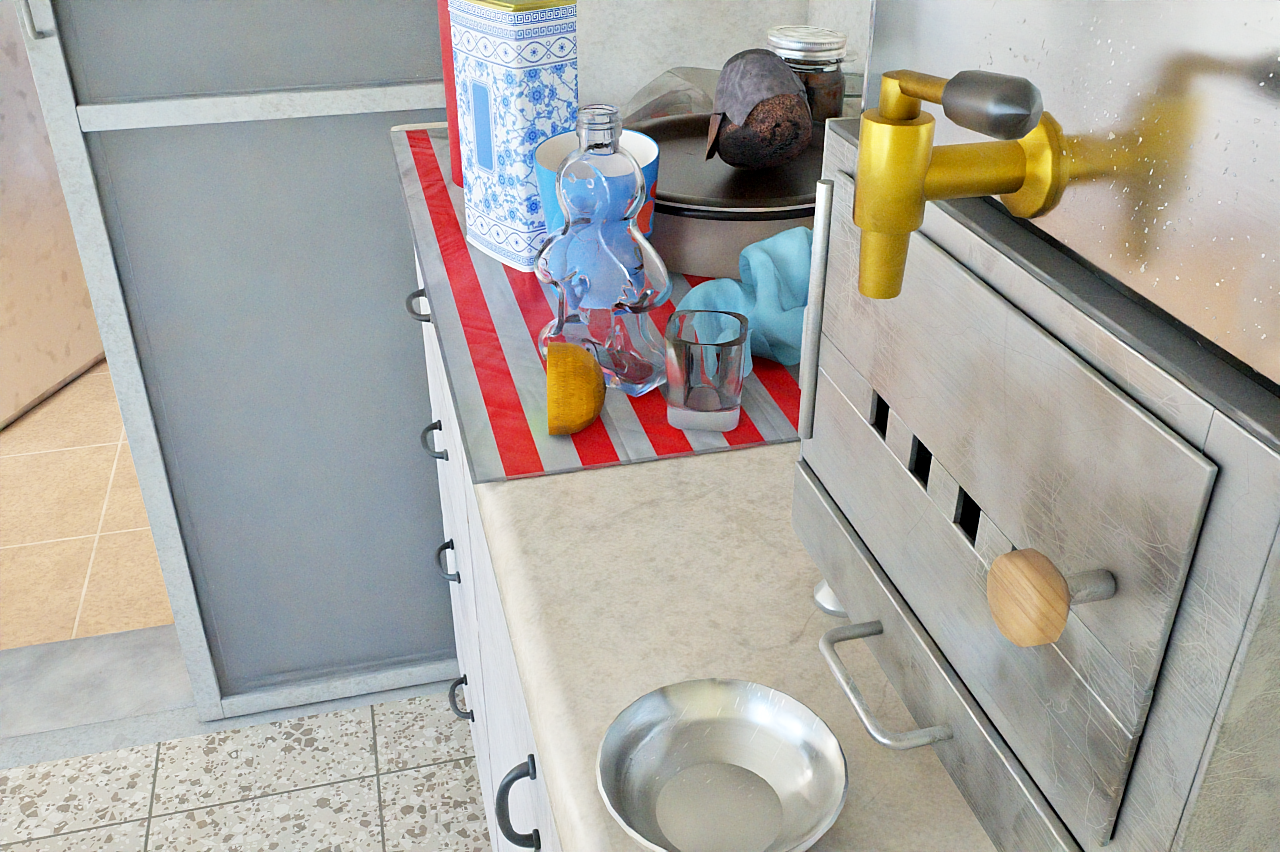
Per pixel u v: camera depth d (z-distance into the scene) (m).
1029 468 0.350
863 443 0.468
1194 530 0.282
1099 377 0.312
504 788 0.710
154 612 1.941
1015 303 0.353
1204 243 0.284
